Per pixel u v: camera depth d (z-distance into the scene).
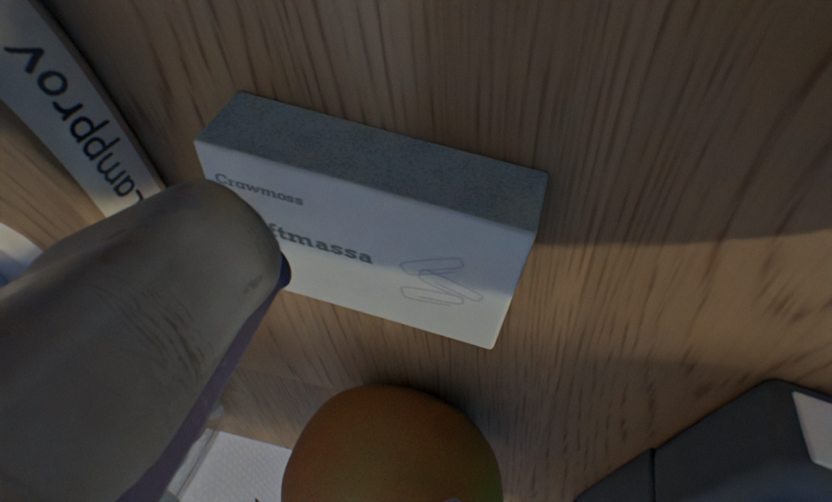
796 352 0.113
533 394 0.158
